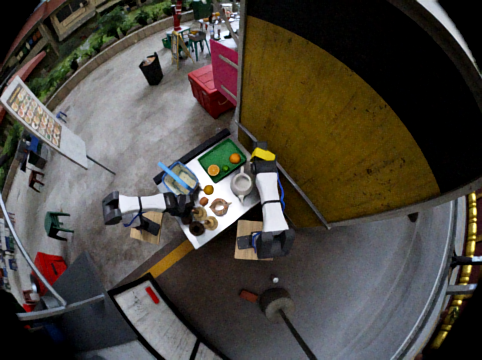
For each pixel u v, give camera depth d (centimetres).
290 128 69.6
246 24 44.8
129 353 39.1
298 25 31.3
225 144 98.6
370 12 12.8
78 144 111.8
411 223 164.5
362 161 44.5
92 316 43.5
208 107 193.4
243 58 61.6
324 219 88.5
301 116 58.9
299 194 95.6
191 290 139.1
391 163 33.6
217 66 84.4
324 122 50.6
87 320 40.4
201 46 272.2
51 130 66.7
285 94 58.2
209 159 94.8
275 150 93.7
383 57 19.1
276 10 31.6
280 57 46.6
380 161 37.4
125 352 38.6
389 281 133.3
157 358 42.1
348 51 26.2
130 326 50.5
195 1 300.8
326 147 57.1
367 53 22.1
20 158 95.1
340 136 47.8
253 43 50.6
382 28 13.7
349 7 15.9
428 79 11.3
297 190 94.9
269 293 133.3
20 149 97.9
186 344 74.3
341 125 44.7
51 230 104.1
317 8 22.4
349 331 111.2
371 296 128.9
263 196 43.9
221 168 93.1
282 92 58.8
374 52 20.3
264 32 42.5
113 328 44.1
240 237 78.2
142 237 76.0
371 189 46.1
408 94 18.8
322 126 52.6
